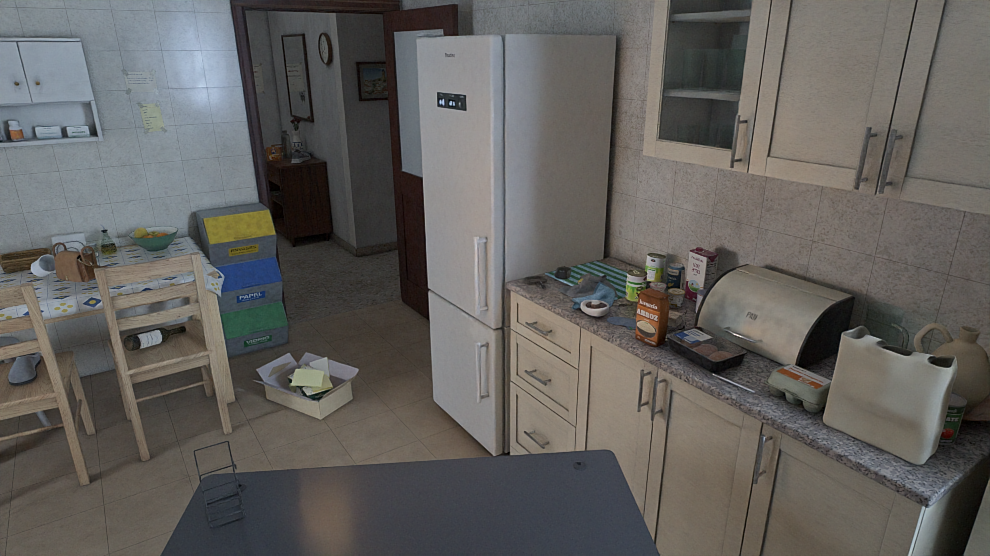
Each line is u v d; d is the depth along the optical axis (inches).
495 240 98.03
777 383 66.10
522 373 103.66
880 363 55.70
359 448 117.60
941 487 52.99
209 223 140.20
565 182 102.55
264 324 152.32
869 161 60.36
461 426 124.35
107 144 133.53
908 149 57.31
